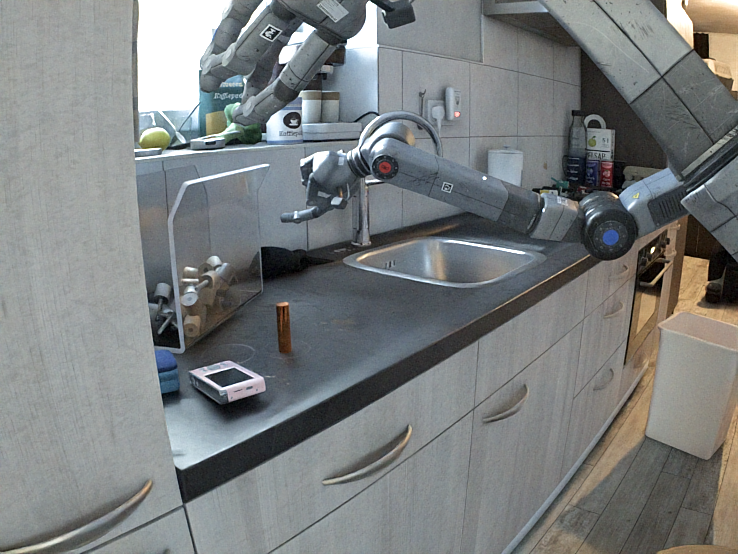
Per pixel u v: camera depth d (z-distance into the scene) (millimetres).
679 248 3299
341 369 771
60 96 383
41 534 414
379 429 797
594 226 971
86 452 448
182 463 543
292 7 376
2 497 383
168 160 1095
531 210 990
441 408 928
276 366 779
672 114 335
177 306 794
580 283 1396
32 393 402
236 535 608
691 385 1965
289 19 393
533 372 1236
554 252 1428
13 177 366
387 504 852
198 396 687
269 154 1299
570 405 1529
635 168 2565
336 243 1534
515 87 2199
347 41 1588
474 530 1158
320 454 703
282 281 1186
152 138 1182
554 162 2628
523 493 1364
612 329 1762
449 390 938
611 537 1599
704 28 4887
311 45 419
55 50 370
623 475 1928
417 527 946
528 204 988
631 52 341
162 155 1112
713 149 311
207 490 558
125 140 437
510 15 1919
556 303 1275
